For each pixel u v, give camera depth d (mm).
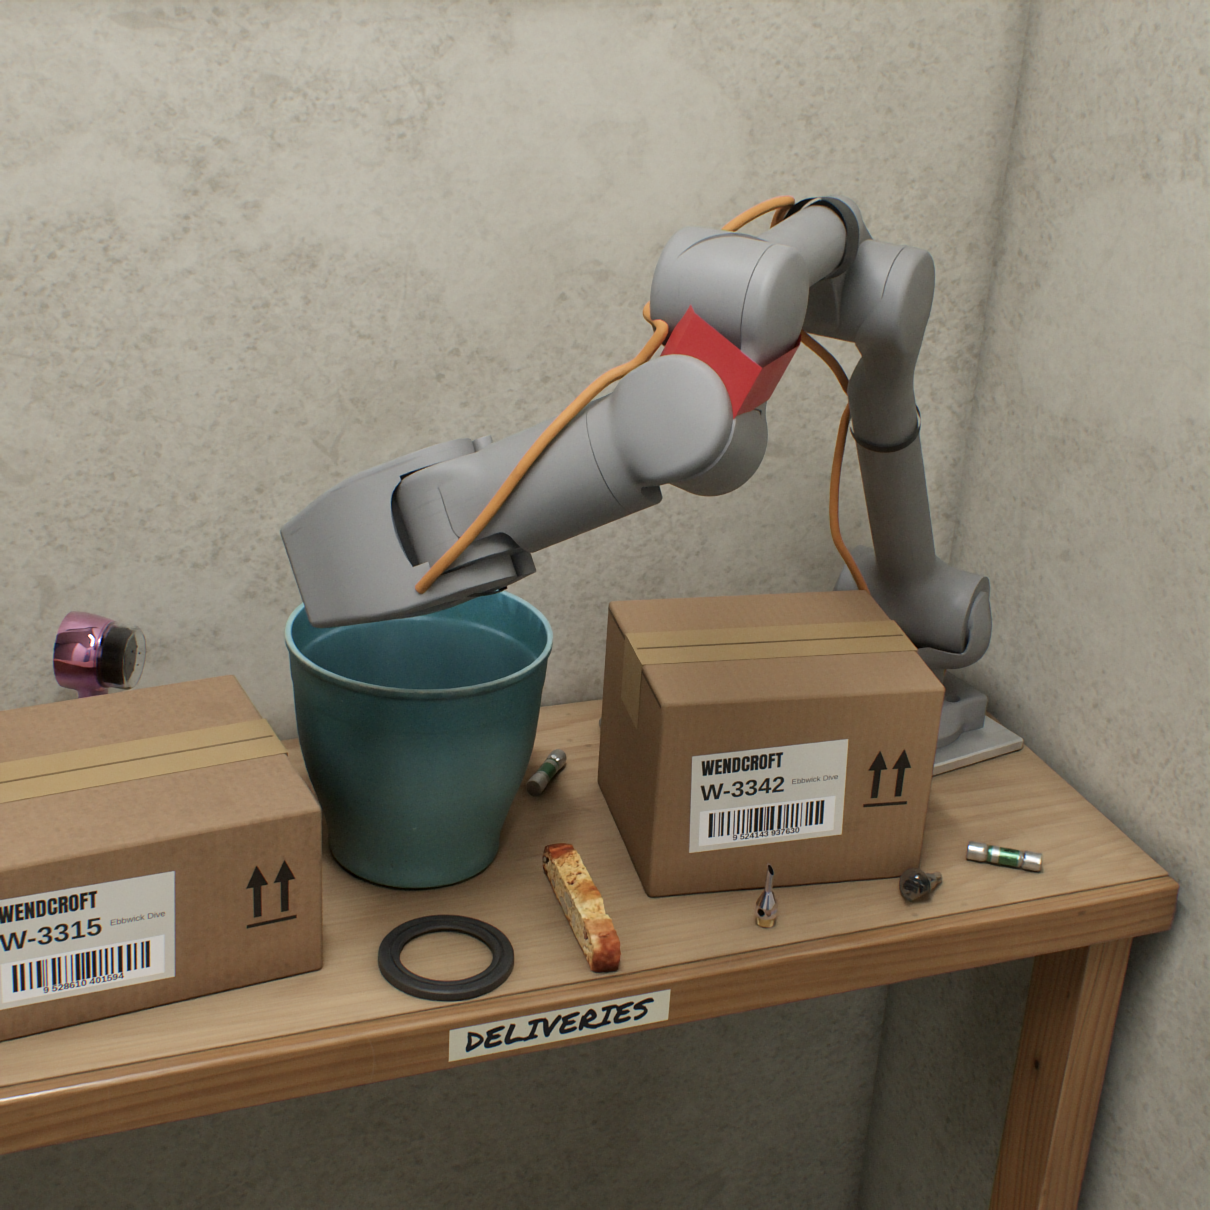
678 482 1059
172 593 1455
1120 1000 1534
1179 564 1407
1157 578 1433
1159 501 1421
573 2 1375
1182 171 1358
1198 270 1353
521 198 1423
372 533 1109
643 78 1418
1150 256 1401
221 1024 1218
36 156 1290
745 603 1451
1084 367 1489
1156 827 1466
